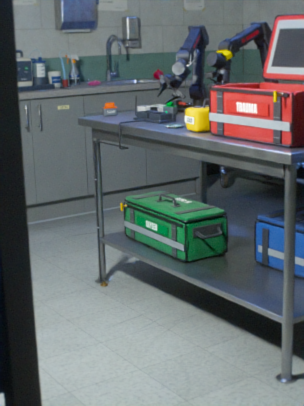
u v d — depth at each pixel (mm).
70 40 5388
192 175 5512
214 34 6137
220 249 3251
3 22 713
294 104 2353
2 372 814
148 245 3424
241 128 2587
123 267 3903
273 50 2812
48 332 3064
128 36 5556
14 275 769
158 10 5778
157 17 5784
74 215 5063
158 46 5838
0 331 796
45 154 4784
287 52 2742
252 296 2740
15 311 777
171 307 3307
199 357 2780
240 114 2579
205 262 3169
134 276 3751
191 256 3170
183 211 3216
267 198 5410
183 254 3169
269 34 3217
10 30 718
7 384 806
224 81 3081
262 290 2800
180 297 3430
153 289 3550
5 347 790
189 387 2542
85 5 5260
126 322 3149
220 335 2979
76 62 5449
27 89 4762
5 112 731
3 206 748
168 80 3339
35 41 5231
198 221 3162
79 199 5065
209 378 2605
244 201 5337
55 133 4798
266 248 3055
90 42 5485
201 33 3548
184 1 5901
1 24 712
